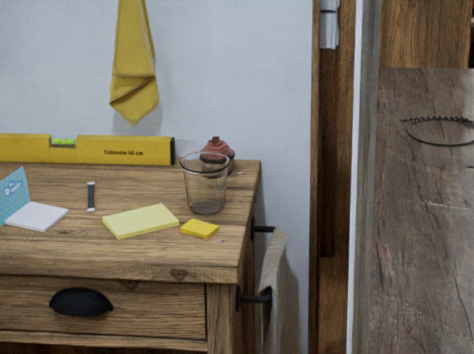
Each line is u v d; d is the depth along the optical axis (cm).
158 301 191.4
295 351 236.5
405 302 193.4
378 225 216.8
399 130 254.3
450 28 334.2
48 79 217.3
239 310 197.2
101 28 211.8
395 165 239.0
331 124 337.5
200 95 215.2
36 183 211.4
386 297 194.8
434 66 339.5
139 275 187.6
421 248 209.0
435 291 196.2
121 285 190.9
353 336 152.3
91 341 196.2
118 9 199.9
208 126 217.6
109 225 195.4
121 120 219.1
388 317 189.5
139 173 214.3
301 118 214.9
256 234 226.1
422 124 256.9
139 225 195.2
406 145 247.4
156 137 216.4
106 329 194.9
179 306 191.3
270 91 213.3
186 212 200.7
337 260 354.1
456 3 331.0
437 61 338.8
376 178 233.9
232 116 216.2
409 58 339.4
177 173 214.1
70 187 209.8
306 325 233.6
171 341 194.4
